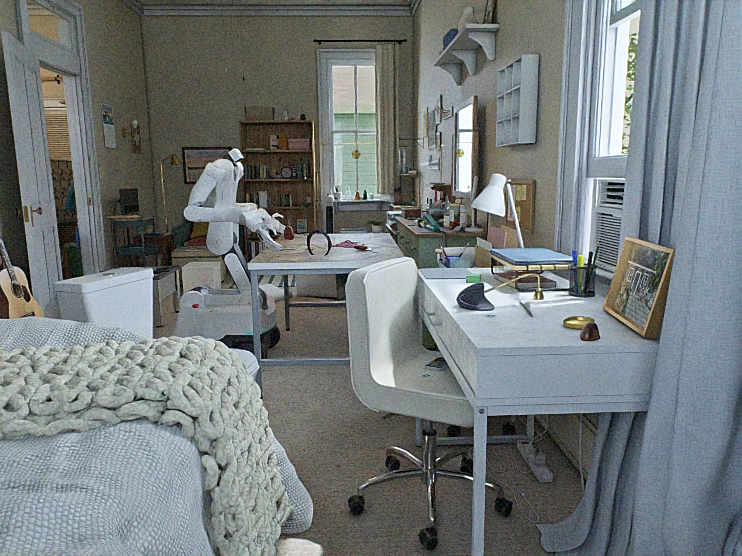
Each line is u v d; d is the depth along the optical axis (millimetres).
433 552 1802
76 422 1034
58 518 761
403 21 7084
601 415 1739
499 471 2285
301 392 3141
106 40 5918
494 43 3425
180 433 1088
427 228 3673
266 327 3529
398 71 7055
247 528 1158
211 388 1229
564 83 2307
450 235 3415
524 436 2517
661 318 1336
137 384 1098
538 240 2740
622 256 1597
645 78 1530
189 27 6984
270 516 1445
